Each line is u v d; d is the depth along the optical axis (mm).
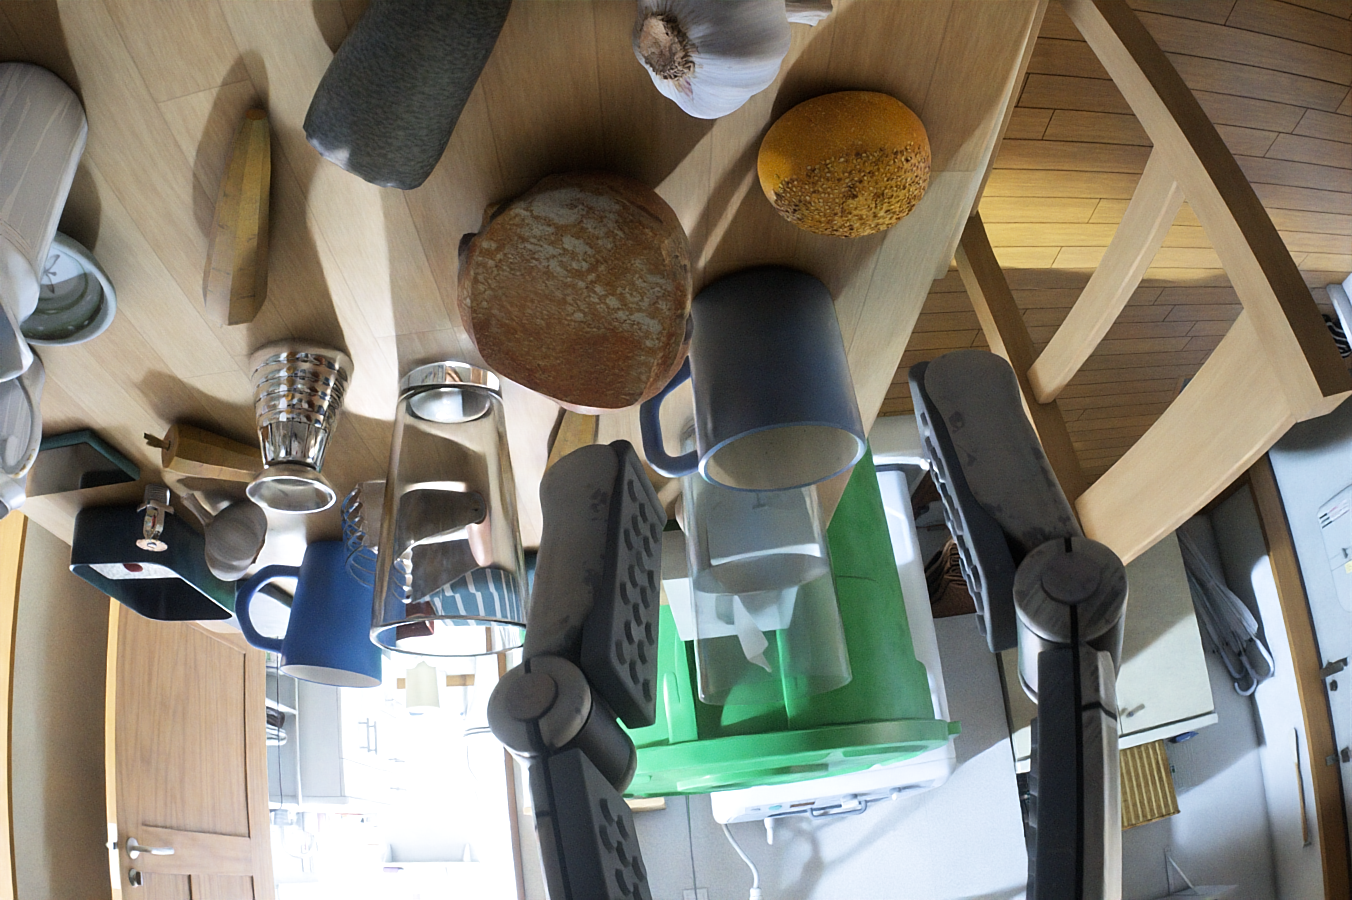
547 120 339
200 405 499
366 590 715
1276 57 1157
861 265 456
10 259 233
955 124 362
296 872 3244
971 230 923
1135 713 2669
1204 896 2457
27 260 240
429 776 4431
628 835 90
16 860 1534
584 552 108
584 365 370
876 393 591
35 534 1910
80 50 249
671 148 364
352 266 405
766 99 342
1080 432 2537
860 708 1310
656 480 684
